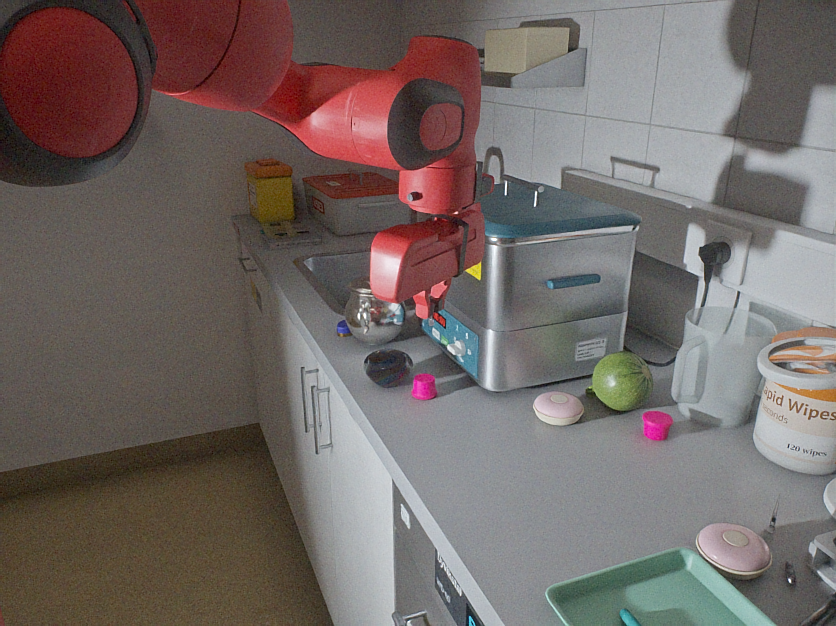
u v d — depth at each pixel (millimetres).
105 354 2285
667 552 722
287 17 484
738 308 1107
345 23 2199
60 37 305
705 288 1060
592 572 695
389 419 1018
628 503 829
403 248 735
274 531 2158
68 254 2133
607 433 980
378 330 1227
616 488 857
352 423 1192
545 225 1000
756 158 1033
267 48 470
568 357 1098
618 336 1123
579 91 1413
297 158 2295
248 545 2097
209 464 2507
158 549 2081
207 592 1916
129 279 2229
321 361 1263
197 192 2212
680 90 1155
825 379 699
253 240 1976
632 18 1237
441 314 1188
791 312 1015
